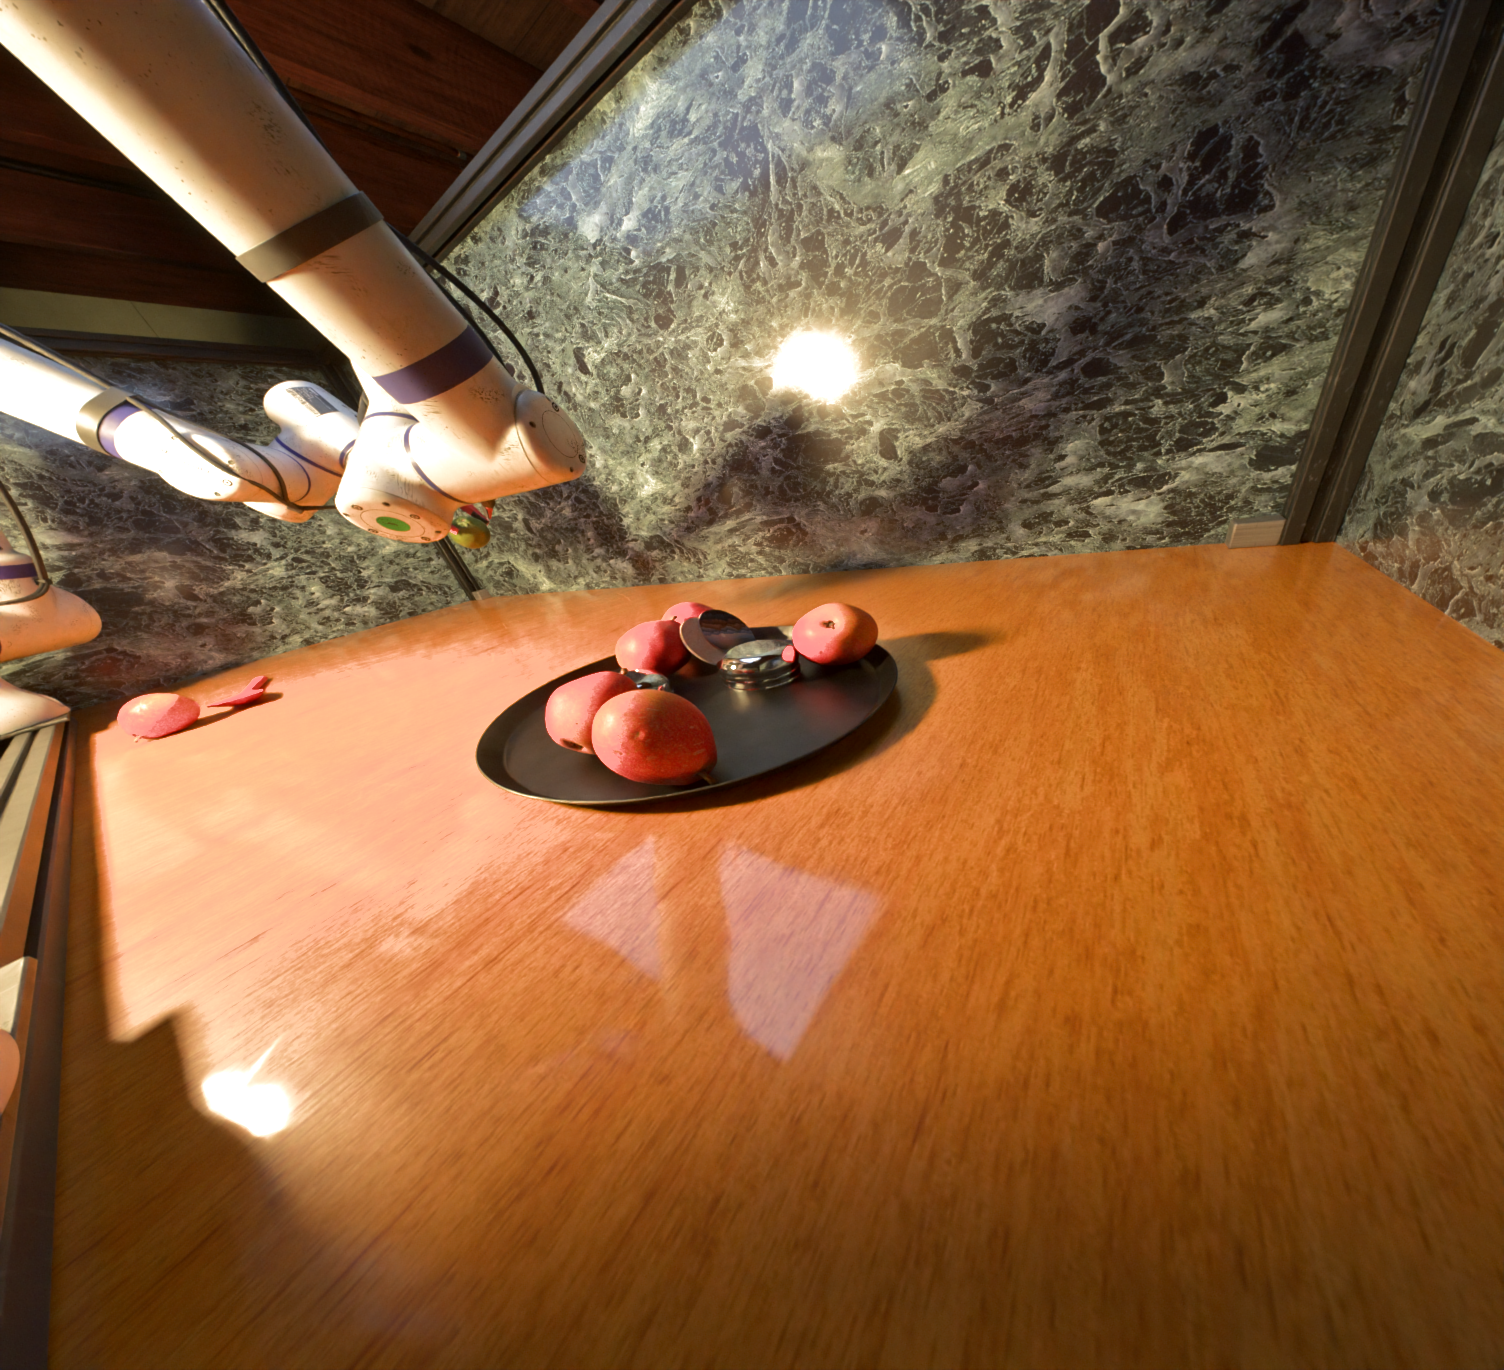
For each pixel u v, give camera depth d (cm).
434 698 59.3
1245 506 55.0
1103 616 43.3
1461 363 34.4
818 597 71.2
